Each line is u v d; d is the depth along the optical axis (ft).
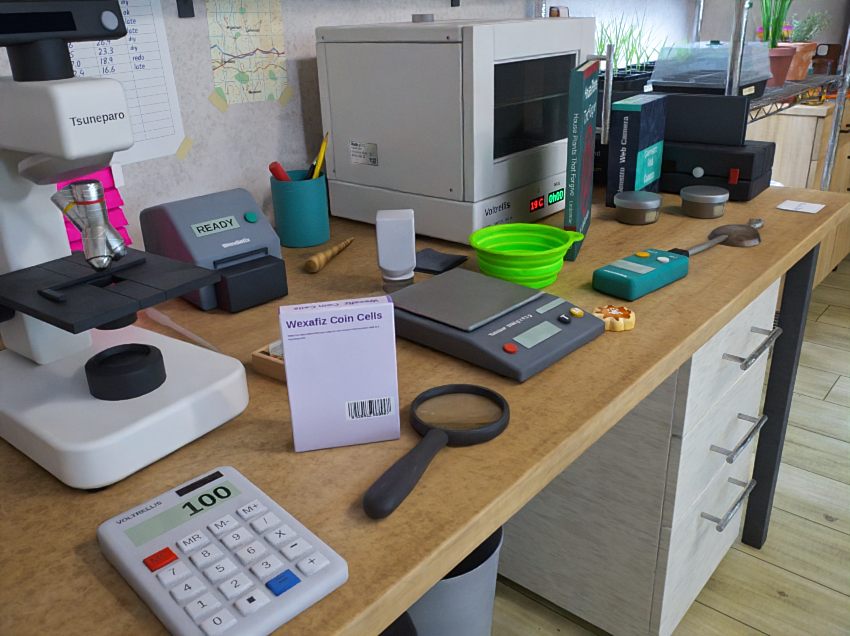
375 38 3.379
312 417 1.880
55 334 2.120
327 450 1.920
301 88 3.930
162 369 1.976
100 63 3.098
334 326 1.796
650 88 5.436
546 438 1.938
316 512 1.685
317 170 3.587
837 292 9.282
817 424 6.472
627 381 2.211
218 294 2.803
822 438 6.268
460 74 3.136
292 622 1.385
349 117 3.651
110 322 1.863
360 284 3.061
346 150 3.740
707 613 4.537
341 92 3.632
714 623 4.463
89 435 1.747
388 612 1.468
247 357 2.452
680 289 2.889
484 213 3.387
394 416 1.925
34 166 1.690
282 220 3.518
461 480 1.780
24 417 1.841
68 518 1.695
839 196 4.110
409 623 2.644
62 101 1.581
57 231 2.062
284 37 3.773
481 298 2.553
